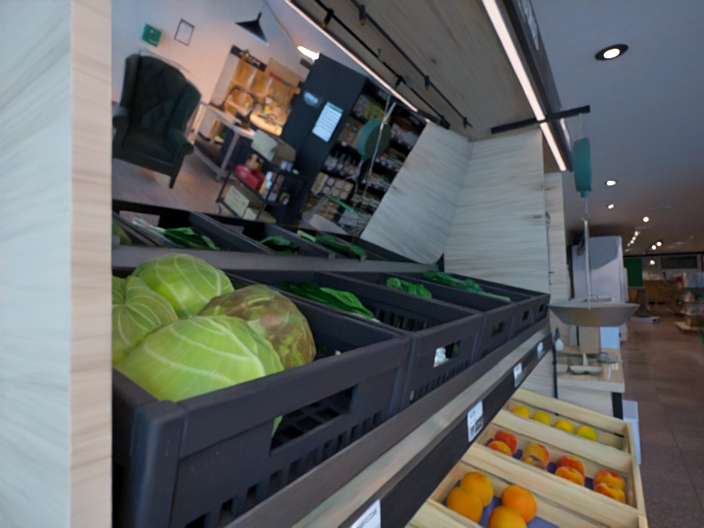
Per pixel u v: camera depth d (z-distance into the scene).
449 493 0.881
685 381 4.608
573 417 1.411
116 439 0.210
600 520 0.845
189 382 0.250
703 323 8.276
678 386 4.412
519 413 1.427
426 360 0.506
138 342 0.287
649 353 6.295
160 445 0.195
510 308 0.868
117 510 0.279
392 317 0.819
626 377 4.860
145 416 0.196
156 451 0.195
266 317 0.413
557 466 1.111
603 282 7.403
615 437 1.340
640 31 1.550
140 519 0.197
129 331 0.359
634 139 2.786
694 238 10.884
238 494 0.260
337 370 0.319
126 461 0.216
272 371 0.297
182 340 0.273
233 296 0.433
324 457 0.347
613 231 8.601
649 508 2.128
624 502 0.951
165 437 0.197
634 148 2.984
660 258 18.164
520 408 1.440
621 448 1.330
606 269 7.381
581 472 1.070
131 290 0.386
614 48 1.652
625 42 1.620
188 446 0.210
